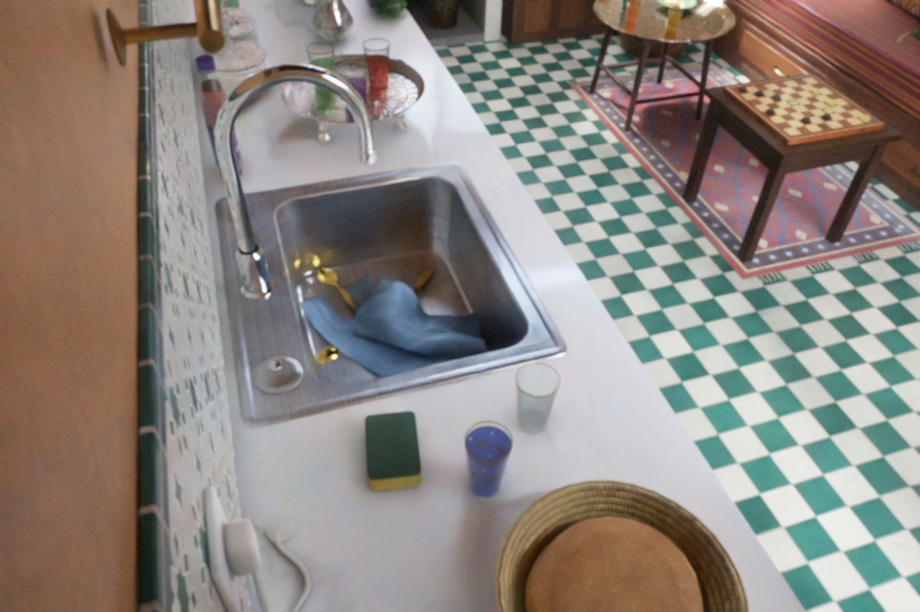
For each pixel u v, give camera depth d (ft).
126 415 1.461
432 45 12.475
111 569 1.159
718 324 7.718
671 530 2.698
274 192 4.341
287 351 3.418
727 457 6.492
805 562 5.781
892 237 8.840
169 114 3.242
